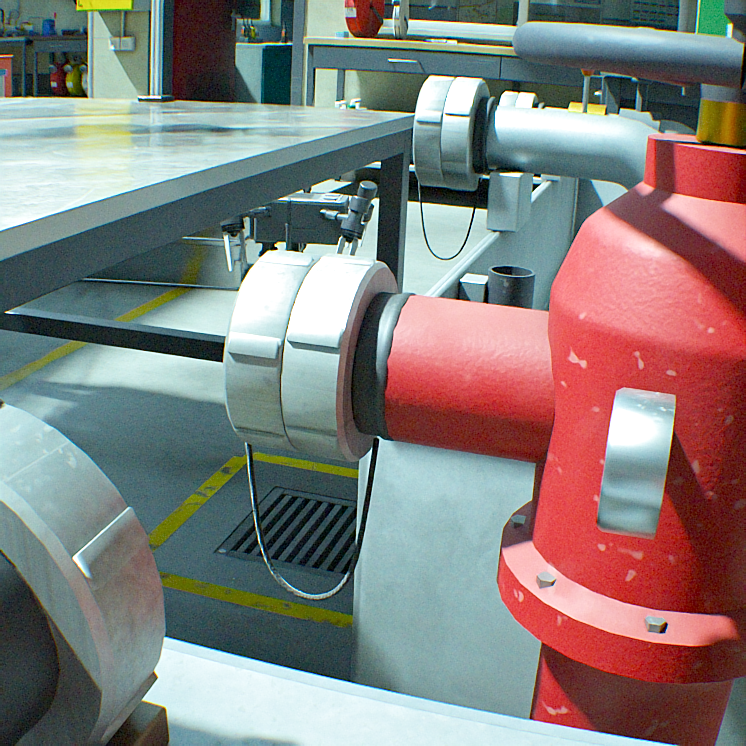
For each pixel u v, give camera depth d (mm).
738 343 445
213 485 2021
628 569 499
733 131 477
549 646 536
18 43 9875
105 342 2289
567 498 520
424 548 937
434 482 911
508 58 4908
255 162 1227
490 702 974
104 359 2722
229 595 1634
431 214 5040
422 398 542
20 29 9987
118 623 268
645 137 1426
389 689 1005
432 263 3994
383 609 974
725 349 446
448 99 1465
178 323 3070
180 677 361
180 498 1959
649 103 2698
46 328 2328
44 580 259
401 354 544
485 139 1474
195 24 6511
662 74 394
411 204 5295
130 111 1822
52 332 2327
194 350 2222
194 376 2627
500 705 972
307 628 1557
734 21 374
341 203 3019
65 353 2755
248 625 1555
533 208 1826
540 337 533
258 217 3010
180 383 2572
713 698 552
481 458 889
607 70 412
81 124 1577
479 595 936
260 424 566
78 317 2331
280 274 563
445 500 914
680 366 454
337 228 3046
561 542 530
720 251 450
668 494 477
